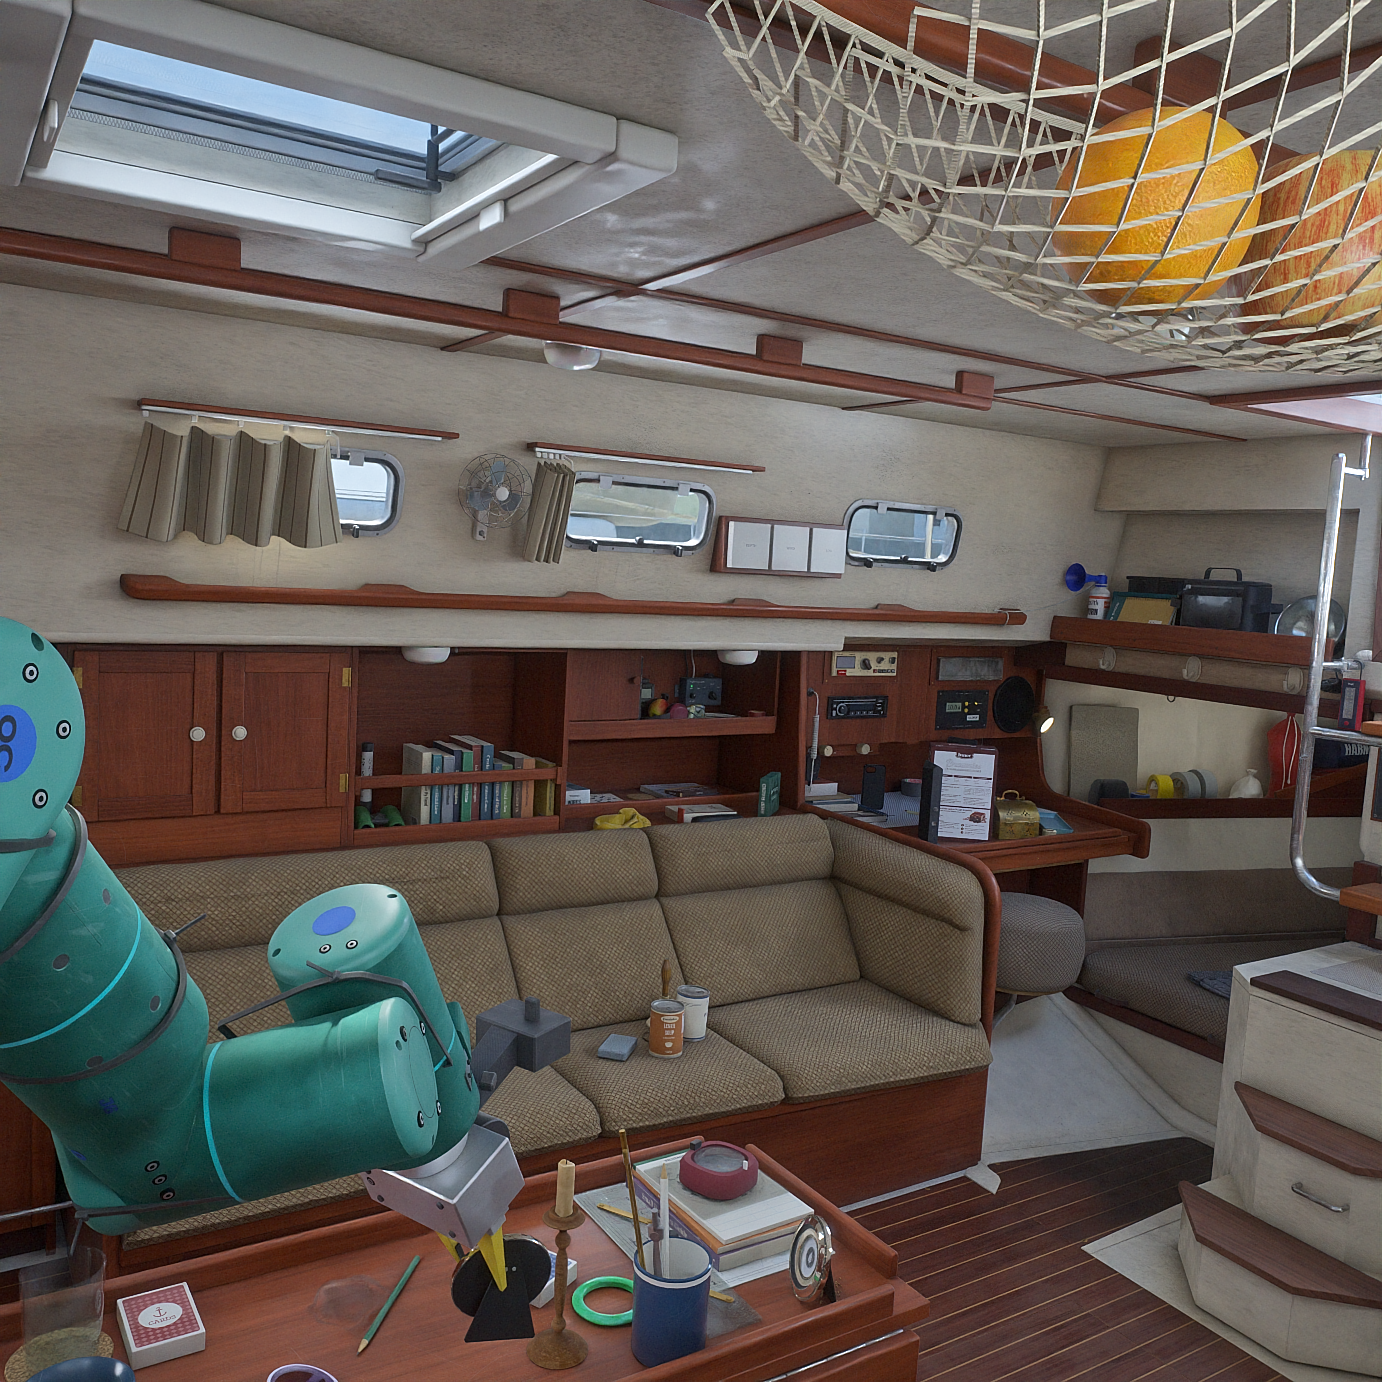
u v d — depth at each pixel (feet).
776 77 3.640
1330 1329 7.789
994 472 12.131
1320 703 10.910
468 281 6.637
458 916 9.260
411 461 9.046
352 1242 4.344
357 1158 2.416
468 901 9.259
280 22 3.450
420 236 5.388
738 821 10.901
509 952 9.343
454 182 5.275
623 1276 4.284
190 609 8.560
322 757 9.648
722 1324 4.045
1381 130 3.786
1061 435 12.031
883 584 11.833
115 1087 2.126
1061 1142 10.791
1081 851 12.393
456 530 9.397
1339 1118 8.707
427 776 10.197
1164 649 12.070
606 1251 4.432
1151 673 12.456
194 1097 2.380
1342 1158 8.122
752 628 11.175
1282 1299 7.880
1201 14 3.091
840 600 11.615
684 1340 3.779
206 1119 2.377
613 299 6.795
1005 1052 11.672
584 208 4.638
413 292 7.004
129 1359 3.693
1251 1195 8.739
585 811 11.482
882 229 5.184
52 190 4.851
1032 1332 8.056
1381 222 1.513
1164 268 1.464
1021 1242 9.145
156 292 7.427
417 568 9.330
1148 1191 10.027
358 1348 3.821
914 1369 4.136
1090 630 12.830
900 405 10.544
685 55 3.519
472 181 5.105
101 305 7.704
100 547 8.137
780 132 4.098
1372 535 10.555
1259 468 11.438
